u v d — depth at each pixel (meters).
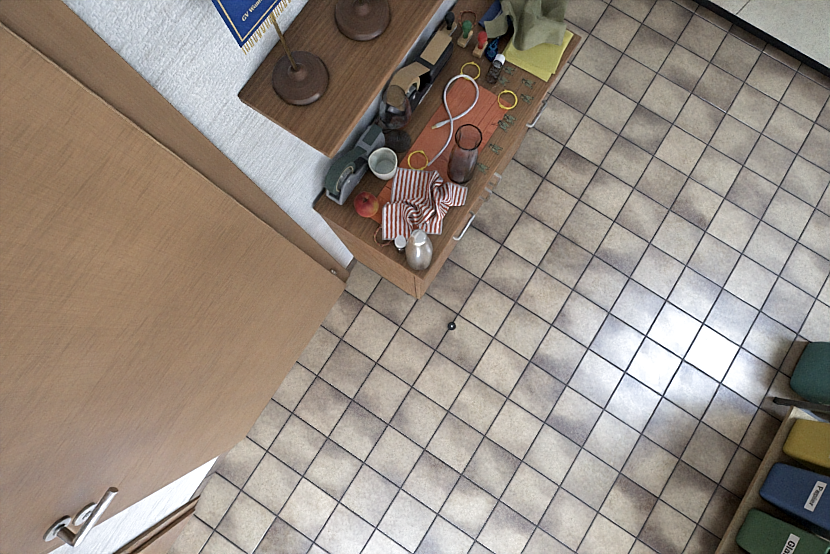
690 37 2.191
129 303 0.696
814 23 1.933
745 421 1.941
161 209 0.639
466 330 1.994
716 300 2.015
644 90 2.152
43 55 0.392
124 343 0.745
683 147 2.113
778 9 1.966
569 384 1.962
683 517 1.887
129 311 0.707
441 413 1.945
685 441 1.929
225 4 0.479
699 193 2.082
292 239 1.181
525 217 2.065
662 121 2.130
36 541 0.857
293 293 1.393
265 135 0.823
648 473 1.911
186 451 1.343
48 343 0.592
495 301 2.012
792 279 2.027
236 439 1.812
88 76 0.455
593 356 1.979
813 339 1.990
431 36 1.198
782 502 1.671
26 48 0.377
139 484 1.159
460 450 1.924
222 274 0.911
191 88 0.604
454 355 1.979
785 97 2.148
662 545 1.872
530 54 1.247
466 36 1.234
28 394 0.613
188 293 0.835
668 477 1.909
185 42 0.553
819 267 2.034
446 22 1.211
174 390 1.023
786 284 2.024
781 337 1.991
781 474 1.745
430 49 1.191
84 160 0.485
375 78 0.694
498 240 2.050
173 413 1.093
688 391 1.958
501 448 1.925
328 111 0.686
